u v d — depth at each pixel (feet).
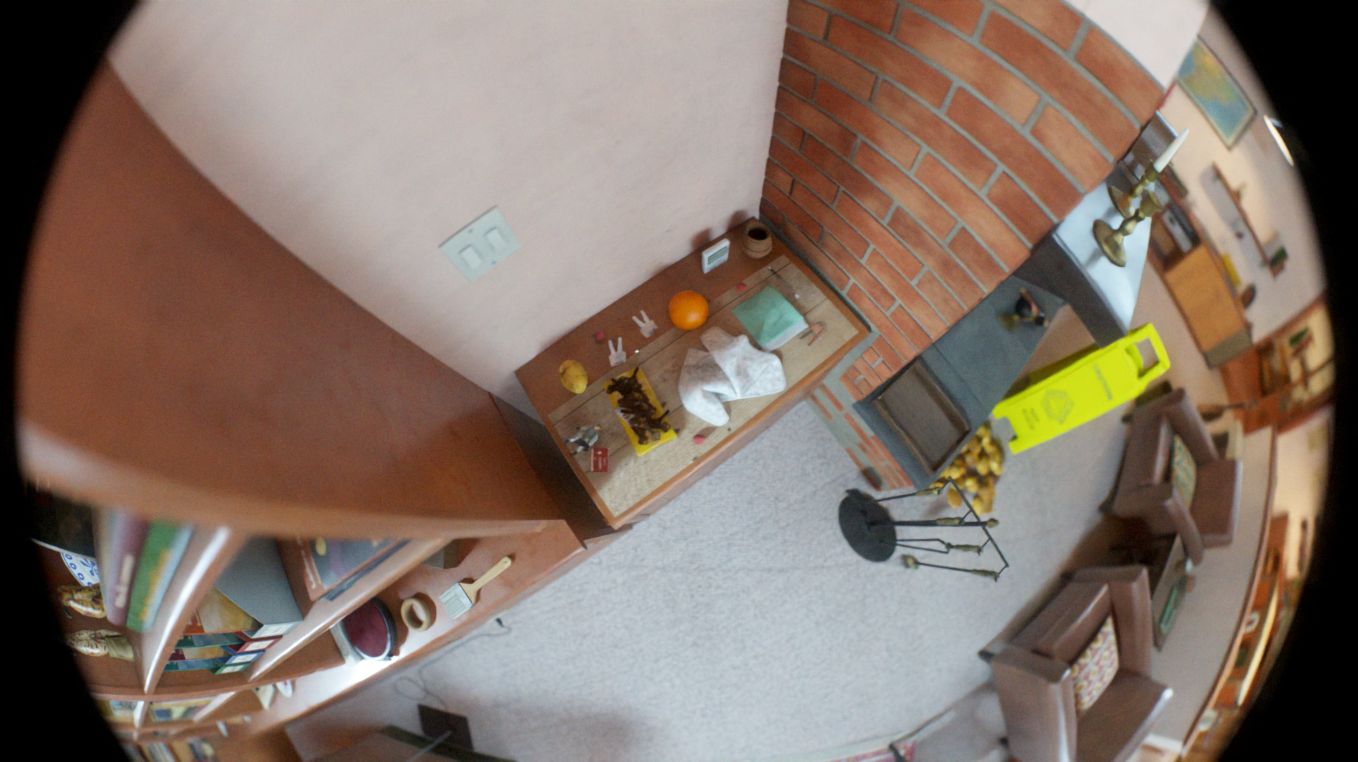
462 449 2.038
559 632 4.812
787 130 2.540
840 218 2.733
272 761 2.665
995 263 1.754
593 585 5.012
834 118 2.119
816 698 4.291
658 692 4.483
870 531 4.848
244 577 1.175
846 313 3.268
